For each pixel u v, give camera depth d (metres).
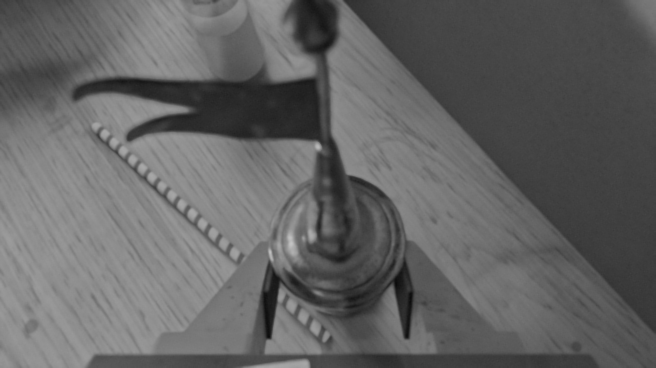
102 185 0.292
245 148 0.296
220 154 0.295
